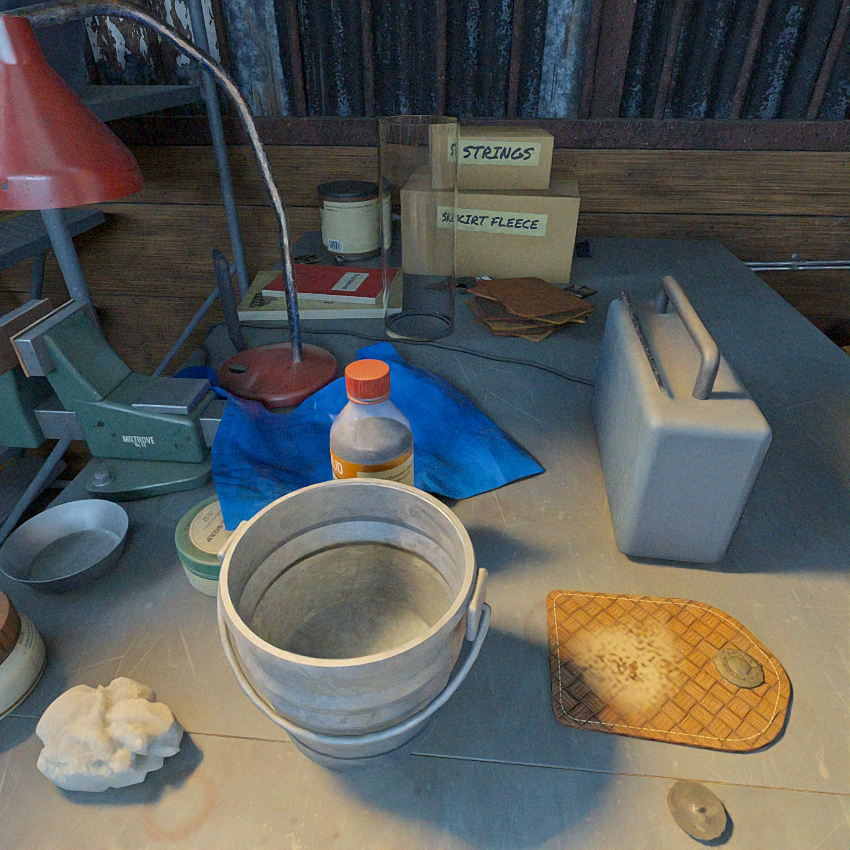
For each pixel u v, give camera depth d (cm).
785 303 105.5
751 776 38.0
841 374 83.3
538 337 92.7
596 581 51.7
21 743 40.0
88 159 46.9
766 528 57.2
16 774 38.3
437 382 76.2
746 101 132.3
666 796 37.0
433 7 127.4
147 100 103.2
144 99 102.2
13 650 41.6
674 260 126.1
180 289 162.2
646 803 36.7
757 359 87.2
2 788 37.6
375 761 37.7
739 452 45.2
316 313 99.8
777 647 46.1
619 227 142.2
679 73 130.0
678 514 49.4
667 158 133.1
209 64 57.4
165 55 138.7
